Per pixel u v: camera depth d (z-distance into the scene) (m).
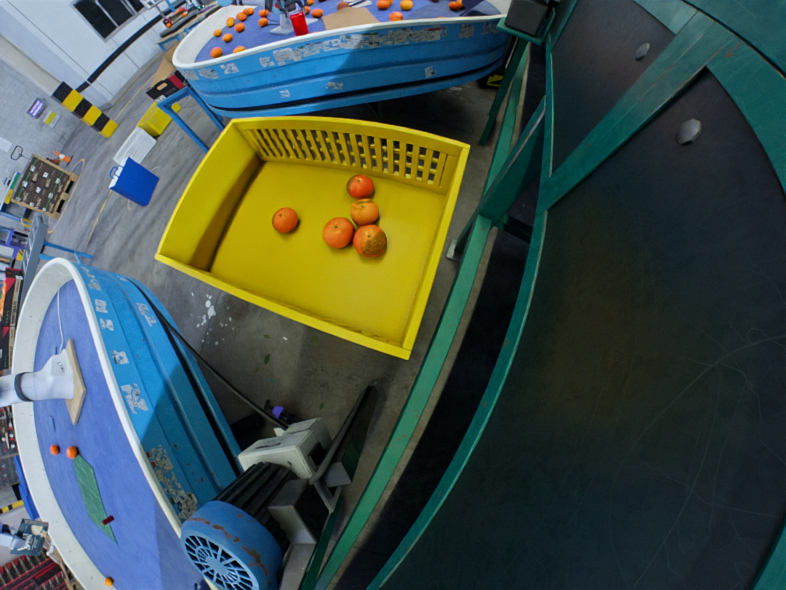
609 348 0.096
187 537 0.148
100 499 0.305
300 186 0.468
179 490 0.291
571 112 0.193
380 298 0.436
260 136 0.378
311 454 0.410
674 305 0.059
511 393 0.186
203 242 0.405
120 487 0.328
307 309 0.434
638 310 0.081
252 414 1.071
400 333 0.429
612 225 0.115
